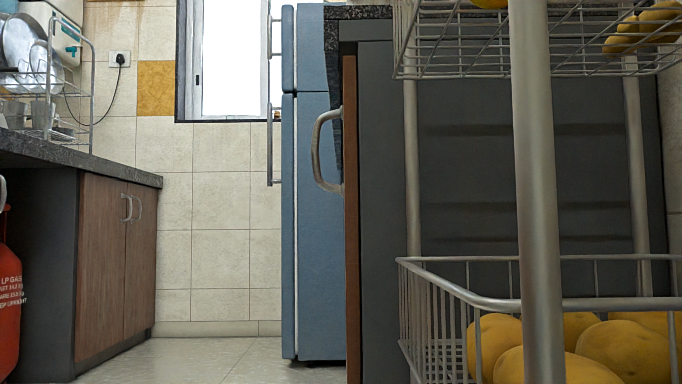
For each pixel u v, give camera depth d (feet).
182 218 7.936
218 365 6.085
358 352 1.922
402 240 1.935
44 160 4.861
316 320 5.869
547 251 0.610
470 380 1.248
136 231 7.111
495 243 1.933
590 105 1.979
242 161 8.013
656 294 1.913
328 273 5.918
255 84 8.656
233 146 8.035
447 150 1.966
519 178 0.637
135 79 8.141
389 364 1.894
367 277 1.923
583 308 0.646
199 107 8.600
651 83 1.986
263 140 8.042
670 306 0.645
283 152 6.050
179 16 8.231
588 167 1.957
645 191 1.760
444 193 1.951
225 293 7.828
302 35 6.178
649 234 1.933
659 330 1.350
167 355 6.616
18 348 5.070
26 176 5.648
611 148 1.964
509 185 1.953
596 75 1.783
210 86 8.656
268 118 6.203
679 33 1.409
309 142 6.059
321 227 5.966
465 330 0.777
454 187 1.953
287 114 6.091
